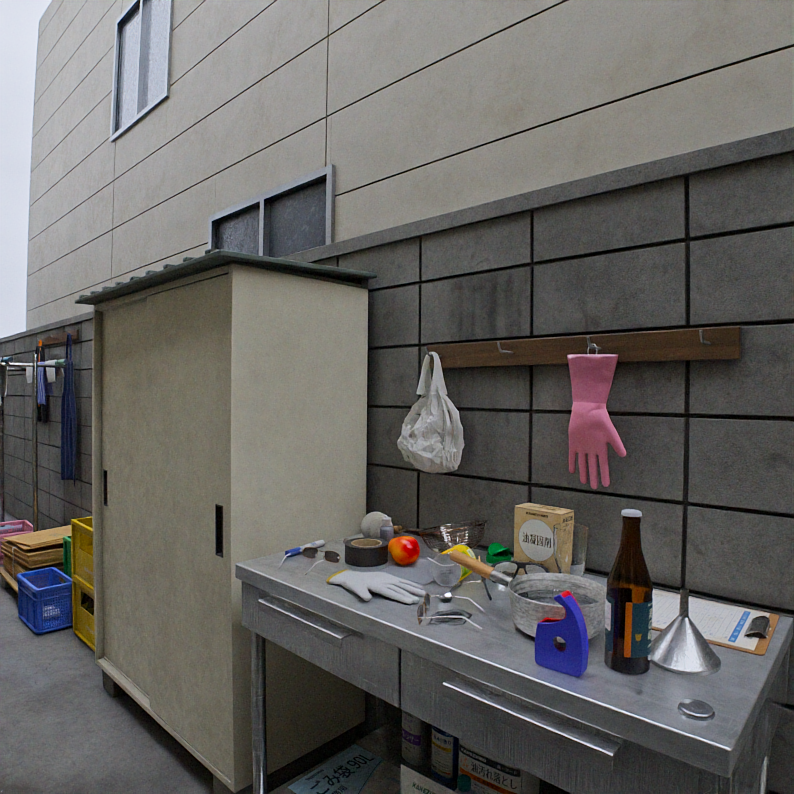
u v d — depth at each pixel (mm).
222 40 3713
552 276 1474
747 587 1160
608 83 1918
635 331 1339
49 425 4485
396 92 2609
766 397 1140
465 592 1247
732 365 1184
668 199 1273
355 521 1877
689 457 1244
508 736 899
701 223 1225
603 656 932
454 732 974
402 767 1224
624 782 768
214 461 1598
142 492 2001
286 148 3196
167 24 4253
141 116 4563
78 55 5815
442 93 2422
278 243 3275
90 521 2838
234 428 1538
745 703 773
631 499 1334
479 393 1632
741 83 1634
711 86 1692
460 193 2357
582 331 1418
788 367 1113
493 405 1599
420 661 1028
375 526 1614
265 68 3353
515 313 1551
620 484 1351
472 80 2313
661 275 1285
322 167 2975
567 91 2024
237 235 3582
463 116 2345
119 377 2147
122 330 2129
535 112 2114
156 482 1861
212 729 1621
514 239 1552
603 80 1930
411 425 1706
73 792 1636
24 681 2283
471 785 1345
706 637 989
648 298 1306
